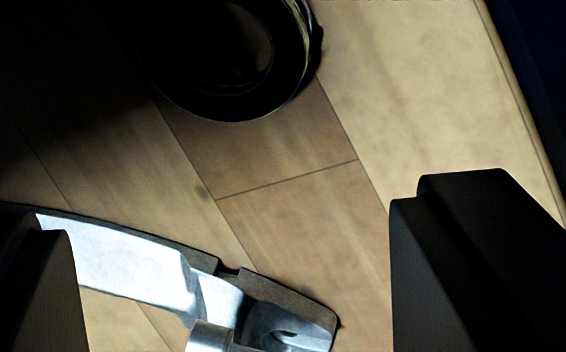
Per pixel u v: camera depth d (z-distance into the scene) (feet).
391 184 0.845
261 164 0.862
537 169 0.804
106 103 0.860
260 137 0.846
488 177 0.191
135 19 0.803
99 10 0.805
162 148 0.875
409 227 0.179
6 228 0.183
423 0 0.739
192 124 0.853
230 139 0.854
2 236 0.178
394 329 0.210
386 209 0.861
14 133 0.903
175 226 0.925
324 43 0.780
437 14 0.743
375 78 0.788
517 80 0.772
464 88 0.775
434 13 0.743
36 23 0.826
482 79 0.767
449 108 0.789
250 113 0.789
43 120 0.886
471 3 0.732
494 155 0.805
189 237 0.929
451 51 0.759
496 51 0.752
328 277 0.921
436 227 0.178
